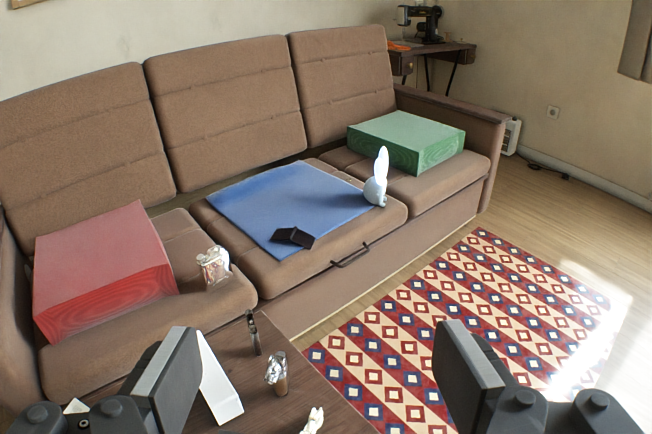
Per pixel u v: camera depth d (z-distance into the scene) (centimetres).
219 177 143.1
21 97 94.7
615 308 124.8
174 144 129.6
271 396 52.7
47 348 77.6
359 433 47.0
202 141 135.8
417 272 155.5
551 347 114.9
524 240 169.0
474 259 159.2
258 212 126.3
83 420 7.2
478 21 237.0
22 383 64.3
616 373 100.6
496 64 240.9
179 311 89.4
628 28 138.9
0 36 110.2
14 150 96.5
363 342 126.0
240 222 121.4
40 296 78.2
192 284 97.7
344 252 113.8
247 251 109.8
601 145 198.8
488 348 9.9
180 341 10.3
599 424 5.8
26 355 72.6
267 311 107.8
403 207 126.9
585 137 206.5
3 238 93.9
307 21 199.7
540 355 112.9
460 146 159.1
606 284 137.6
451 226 164.6
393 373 114.4
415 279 151.2
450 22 256.0
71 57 134.0
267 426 48.5
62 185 108.8
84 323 81.5
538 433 6.0
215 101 134.8
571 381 101.8
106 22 136.7
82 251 93.4
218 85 134.1
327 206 127.6
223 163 142.5
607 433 5.5
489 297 139.1
